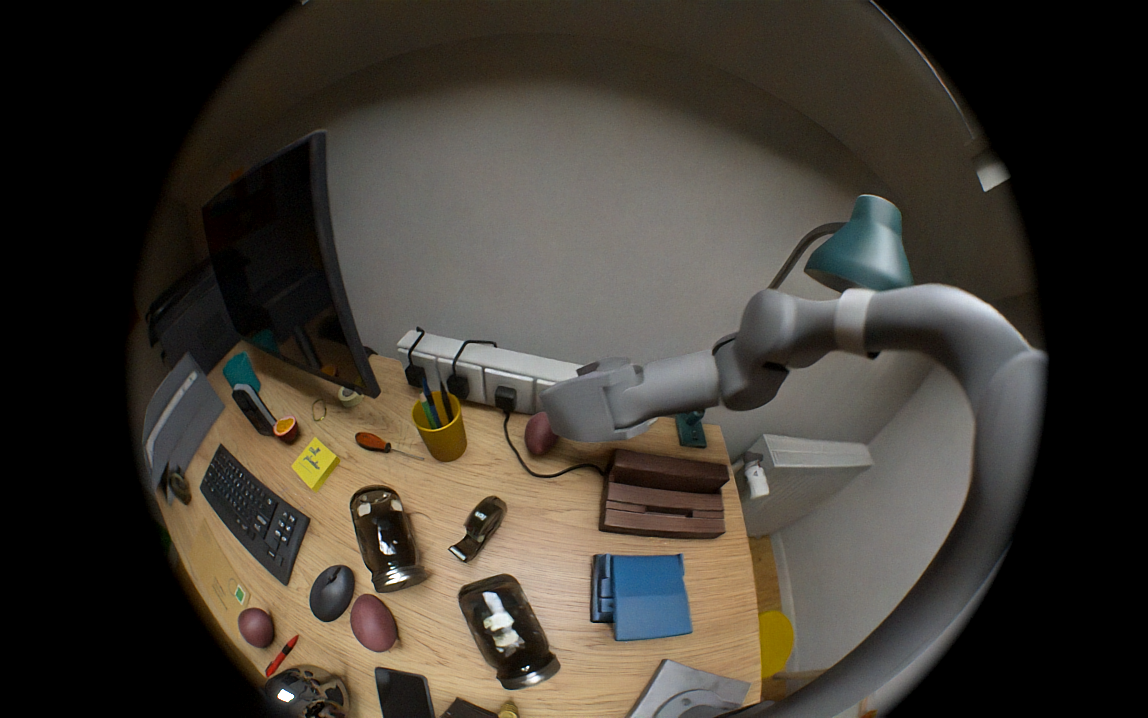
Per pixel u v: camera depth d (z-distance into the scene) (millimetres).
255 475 211
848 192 239
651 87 219
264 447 257
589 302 428
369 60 149
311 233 151
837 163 217
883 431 576
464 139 274
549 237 366
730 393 244
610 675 182
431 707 95
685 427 519
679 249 358
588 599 267
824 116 172
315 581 151
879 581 329
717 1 85
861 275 135
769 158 249
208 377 252
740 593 275
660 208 325
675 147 268
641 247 363
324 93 163
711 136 250
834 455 527
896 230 115
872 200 125
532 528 334
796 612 605
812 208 276
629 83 219
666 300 412
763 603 723
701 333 443
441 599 225
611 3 122
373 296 448
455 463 384
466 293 434
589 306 433
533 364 443
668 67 196
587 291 416
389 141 261
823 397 509
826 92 134
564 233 361
